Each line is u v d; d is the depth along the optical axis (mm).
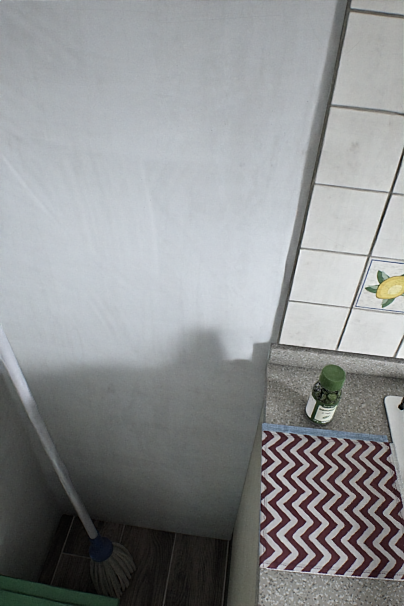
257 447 860
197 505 1208
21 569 1114
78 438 1058
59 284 730
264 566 508
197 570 1289
